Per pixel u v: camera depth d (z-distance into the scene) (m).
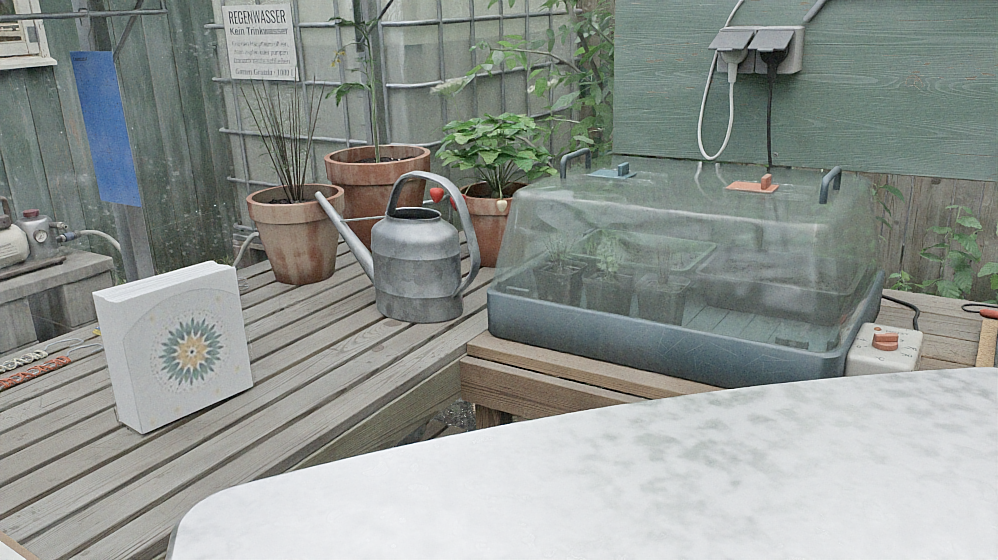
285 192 1.481
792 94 1.370
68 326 3.046
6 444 0.988
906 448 0.595
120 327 0.943
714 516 0.526
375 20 1.599
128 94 3.549
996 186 2.807
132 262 1.431
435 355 1.192
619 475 0.575
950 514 0.520
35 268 2.943
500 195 1.460
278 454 0.945
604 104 1.938
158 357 0.985
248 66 2.862
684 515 0.528
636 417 0.652
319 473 0.590
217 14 3.878
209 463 0.930
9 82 3.121
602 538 0.509
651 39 1.472
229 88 2.995
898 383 0.692
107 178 1.196
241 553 0.507
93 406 1.075
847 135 1.343
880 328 1.072
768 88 1.388
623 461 0.592
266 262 1.650
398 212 1.354
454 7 3.712
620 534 0.512
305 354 1.210
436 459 0.603
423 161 1.631
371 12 1.835
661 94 1.493
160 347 0.985
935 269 2.994
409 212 1.357
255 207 1.446
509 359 1.194
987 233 2.866
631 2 1.472
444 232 1.277
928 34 1.238
